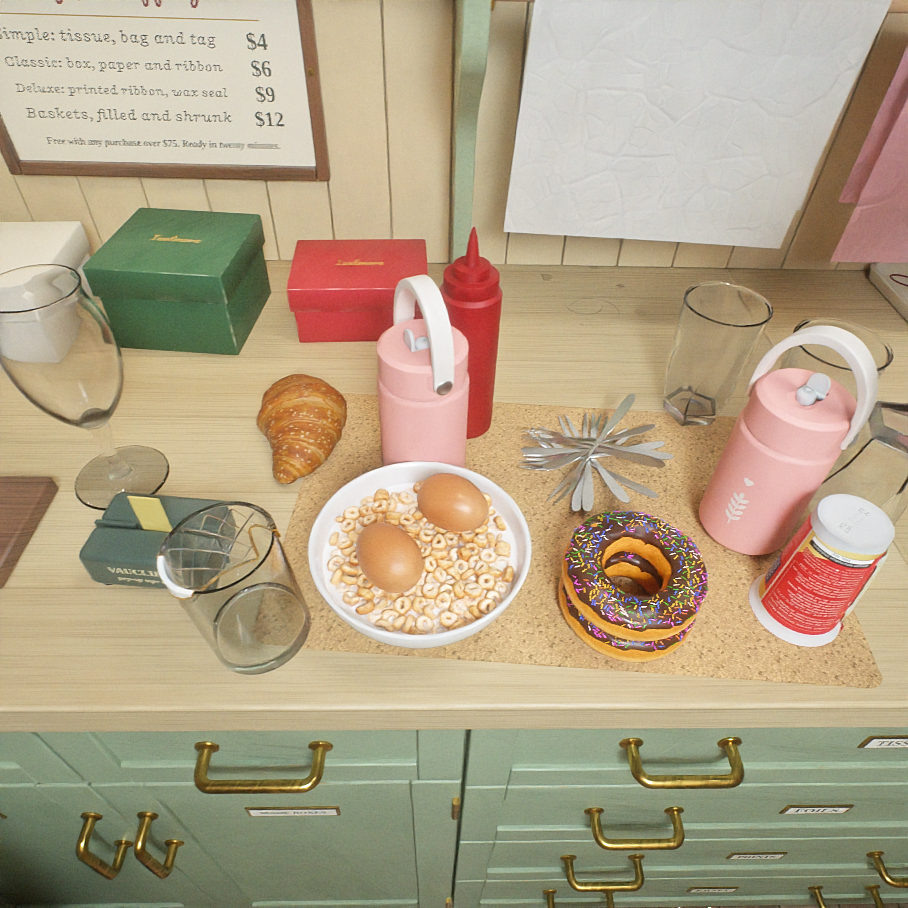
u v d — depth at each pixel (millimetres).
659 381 731
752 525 518
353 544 498
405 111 766
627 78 574
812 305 856
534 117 598
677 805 711
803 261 912
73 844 775
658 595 455
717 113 603
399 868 879
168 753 583
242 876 894
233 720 466
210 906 995
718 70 574
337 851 815
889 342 800
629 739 576
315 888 950
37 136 773
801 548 463
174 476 608
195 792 639
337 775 613
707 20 548
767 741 588
